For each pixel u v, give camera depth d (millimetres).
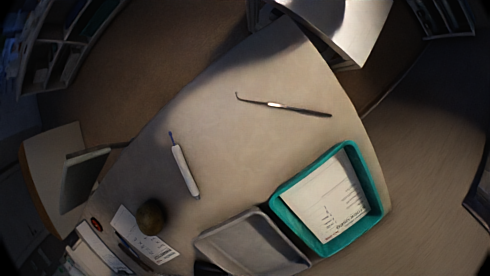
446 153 300
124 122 1112
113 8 797
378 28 441
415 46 892
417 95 646
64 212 380
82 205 940
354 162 335
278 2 449
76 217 810
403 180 428
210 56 1013
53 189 651
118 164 369
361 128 333
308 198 357
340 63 576
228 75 322
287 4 449
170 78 1045
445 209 193
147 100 1076
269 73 319
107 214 413
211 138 347
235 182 364
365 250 346
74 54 805
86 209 422
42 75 557
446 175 257
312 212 365
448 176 246
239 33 979
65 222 655
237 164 356
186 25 970
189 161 358
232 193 370
